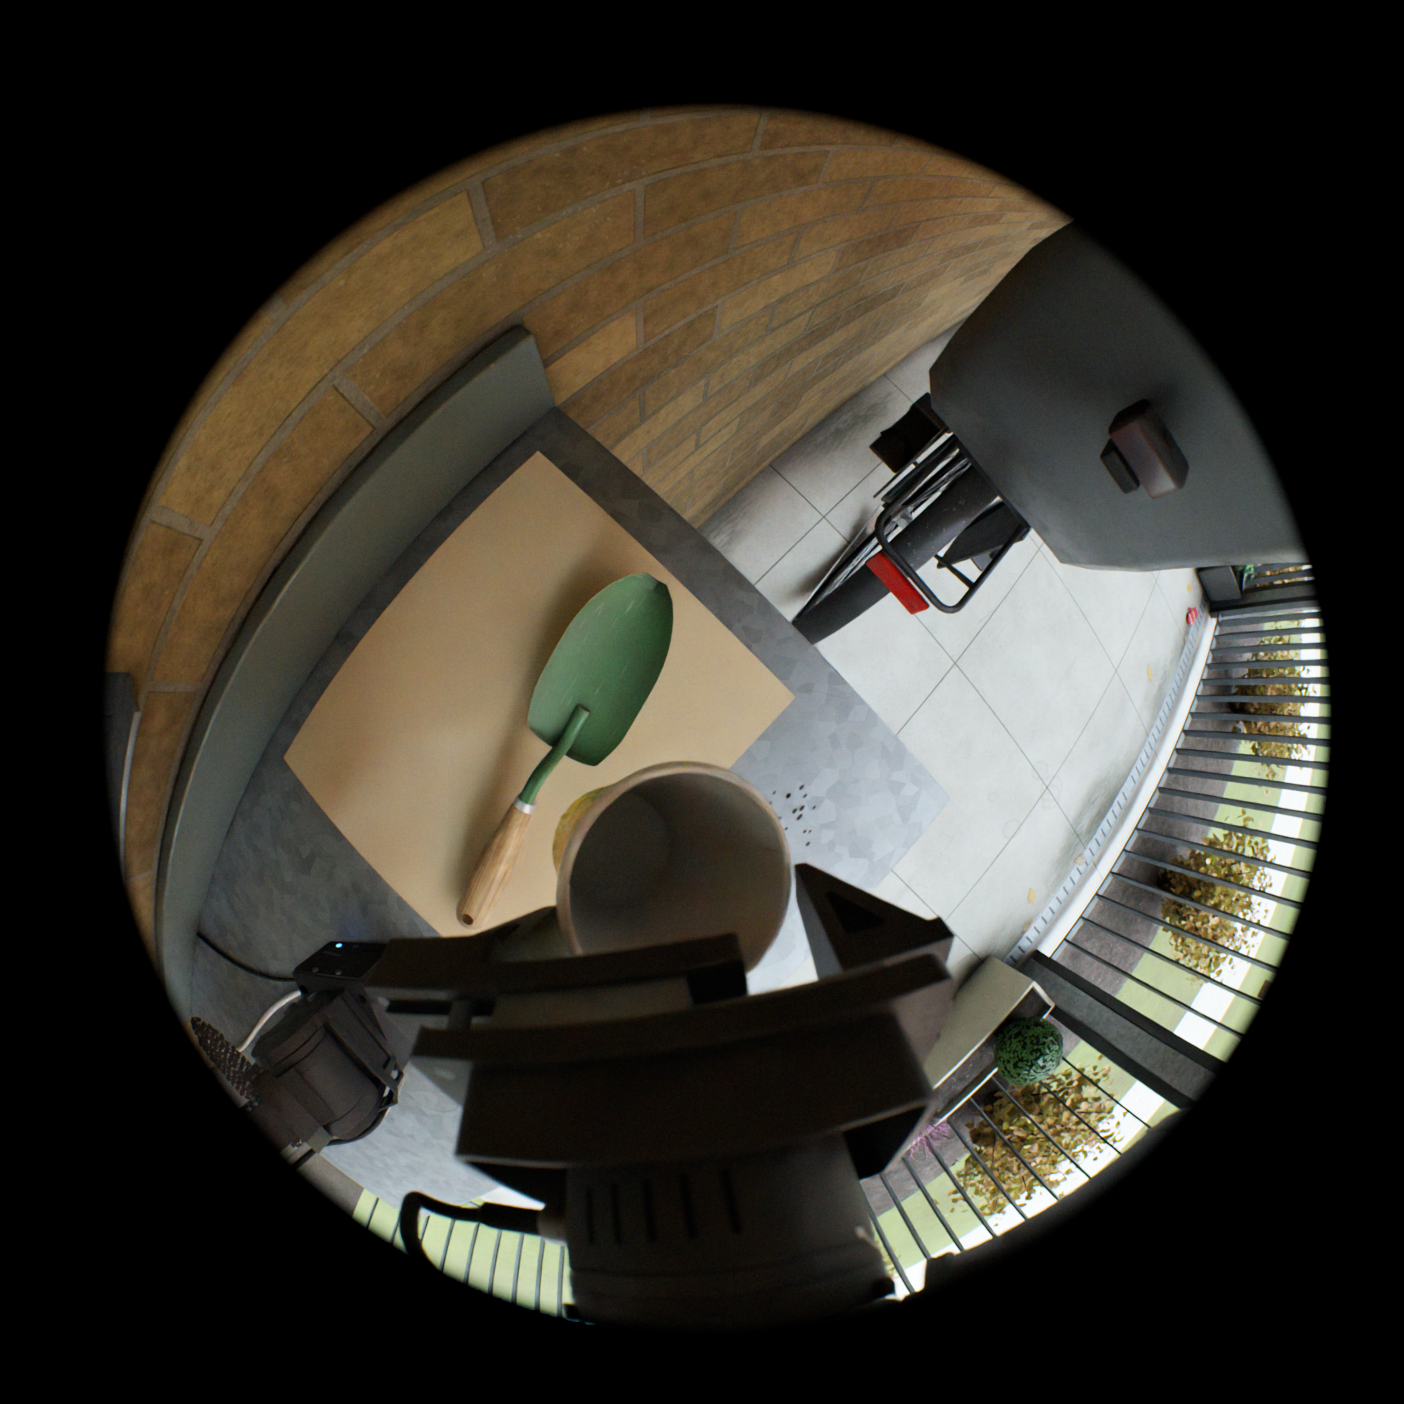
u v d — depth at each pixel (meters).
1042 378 0.245
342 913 0.313
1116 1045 0.824
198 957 0.277
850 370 0.943
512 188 0.119
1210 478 0.164
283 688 0.279
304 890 0.307
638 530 0.336
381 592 0.311
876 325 0.761
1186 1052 0.568
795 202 0.265
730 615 0.347
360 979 0.257
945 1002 0.071
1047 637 1.325
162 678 0.156
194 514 0.124
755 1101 0.057
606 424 0.444
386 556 0.296
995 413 0.326
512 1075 0.062
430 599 0.315
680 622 0.340
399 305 0.150
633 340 0.346
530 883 0.332
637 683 0.317
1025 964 1.365
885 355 1.035
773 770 0.355
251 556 0.191
